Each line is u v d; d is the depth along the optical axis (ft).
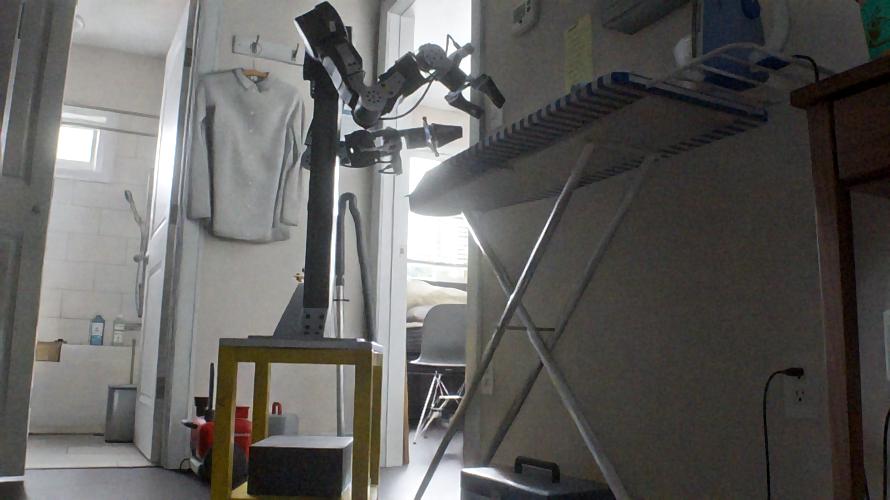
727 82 3.829
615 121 4.255
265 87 10.280
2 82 3.971
